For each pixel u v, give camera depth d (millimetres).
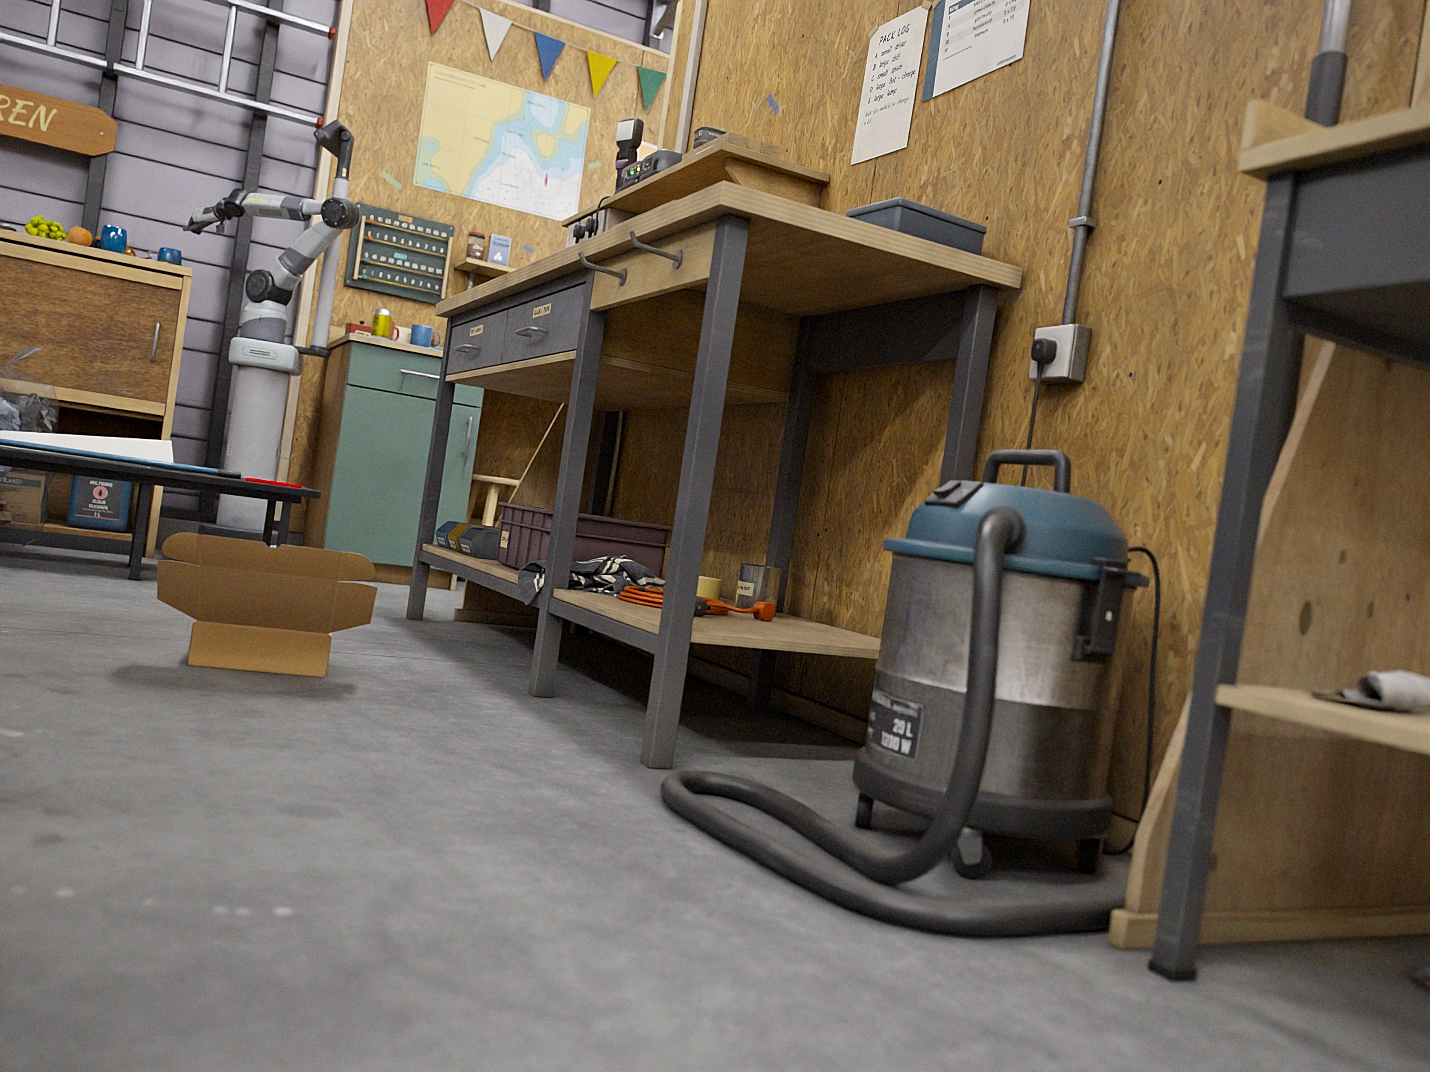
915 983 1076
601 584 2496
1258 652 1323
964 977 1110
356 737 1754
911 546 1517
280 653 2190
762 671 2563
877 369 2424
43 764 1379
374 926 1028
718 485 2995
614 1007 931
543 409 5101
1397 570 1422
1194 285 1722
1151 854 1271
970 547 1475
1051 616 1445
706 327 1835
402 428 4329
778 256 2057
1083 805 1470
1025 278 2052
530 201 5005
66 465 3249
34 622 2374
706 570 2997
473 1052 823
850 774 2009
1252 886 1348
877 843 1566
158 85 4325
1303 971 1276
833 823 1643
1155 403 1760
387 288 4755
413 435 4349
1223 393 1653
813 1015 971
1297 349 1477
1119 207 1874
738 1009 962
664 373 2451
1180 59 1798
